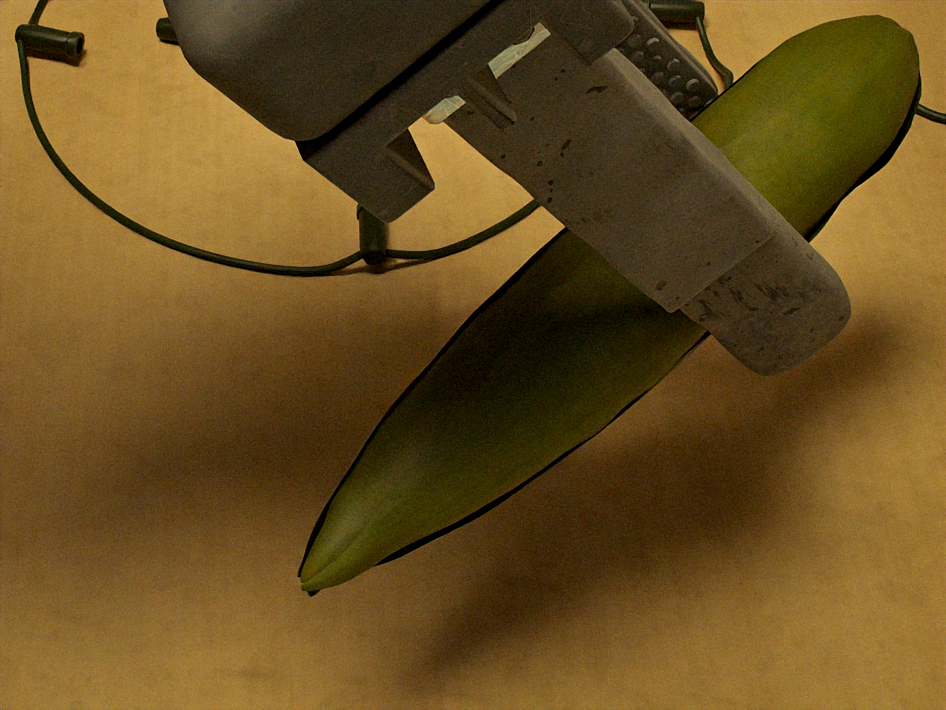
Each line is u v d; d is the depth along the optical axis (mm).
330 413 510
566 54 333
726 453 501
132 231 559
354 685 447
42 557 473
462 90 299
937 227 565
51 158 580
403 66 293
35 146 586
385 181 306
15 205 567
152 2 639
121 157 583
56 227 560
